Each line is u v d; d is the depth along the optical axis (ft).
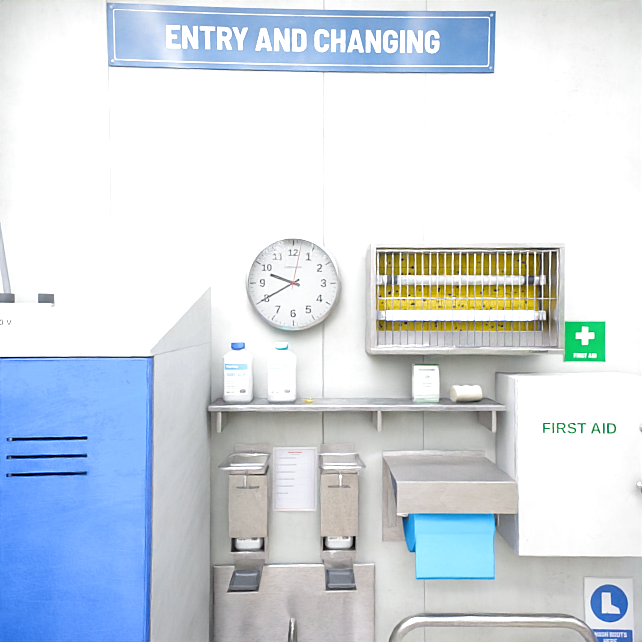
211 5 4.562
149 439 2.758
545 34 4.645
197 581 3.929
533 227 4.653
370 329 4.227
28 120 4.525
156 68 4.552
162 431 2.972
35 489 2.731
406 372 4.629
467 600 4.656
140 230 4.556
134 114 4.549
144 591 2.754
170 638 3.208
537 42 4.644
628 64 4.667
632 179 4.675
